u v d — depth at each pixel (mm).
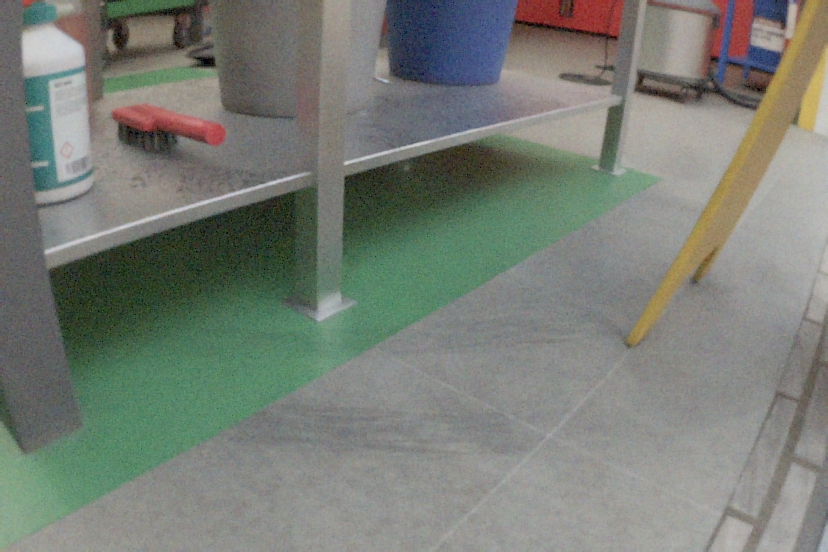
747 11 3943
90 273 721
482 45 1082
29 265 404
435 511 440
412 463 484
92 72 883
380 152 684
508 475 477
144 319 640
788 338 687
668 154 1432
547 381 593
